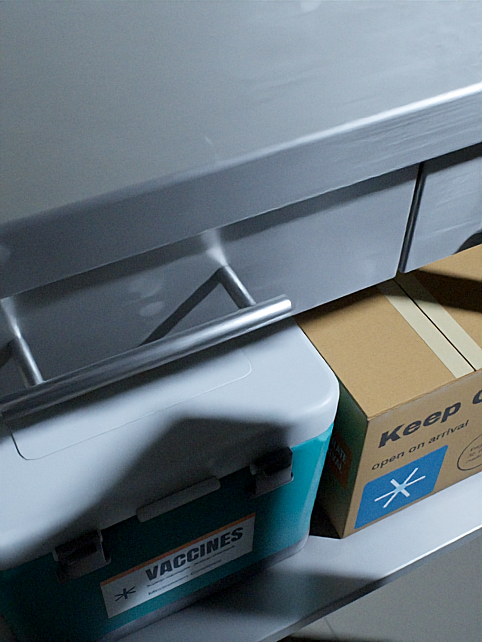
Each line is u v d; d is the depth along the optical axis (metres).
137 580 0.819
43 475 0.699
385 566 0.968
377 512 0.984
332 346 0.865
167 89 0.393
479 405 0.910
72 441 0.721
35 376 0.402
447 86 0.398
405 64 0.411
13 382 0.441
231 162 0.357
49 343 0.433
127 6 0.448
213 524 0.812
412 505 1.024
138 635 0.909
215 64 0.409
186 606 0.926
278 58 0.413
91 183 0.344
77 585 0.766
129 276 0.427
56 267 0.350
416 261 0.544
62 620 0.804
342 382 0.833
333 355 0.856
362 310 0.901
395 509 1.005
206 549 0.845
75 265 0.354
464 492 1.037
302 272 0.494
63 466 0.706
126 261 0.419
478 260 0.957
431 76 0.404
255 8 0.448
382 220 0.496
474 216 0.540
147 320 0.457
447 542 0.991
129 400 0.752
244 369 0.779
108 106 0.382
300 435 0.766
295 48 0.420
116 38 0.425
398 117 0.386
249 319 0.430
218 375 0.774
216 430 0.733
